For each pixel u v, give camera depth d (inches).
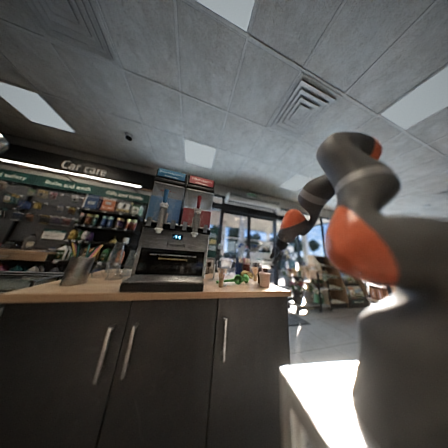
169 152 91.40
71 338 17.85
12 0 37.34
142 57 46.54
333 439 8.66
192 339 22.07
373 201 12.38
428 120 59.12
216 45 42.52
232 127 69.69
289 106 57.37
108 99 60.94
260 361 24.53
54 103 64.66
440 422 7.01
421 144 70.79
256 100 56.71
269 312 27.35
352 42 39.86
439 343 7.85
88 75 52.76
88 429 16.44
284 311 28.44
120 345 19.18
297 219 26.96
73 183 88.88
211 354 22.40
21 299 16.81
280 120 63.65
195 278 26.84
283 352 26.25
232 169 104.40
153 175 109.44
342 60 43.57
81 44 44.34
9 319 16.60
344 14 35.47
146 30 40.67
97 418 16.88
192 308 23.17
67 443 15.71
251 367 23.82
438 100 51.71
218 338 23.30
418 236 9.18
